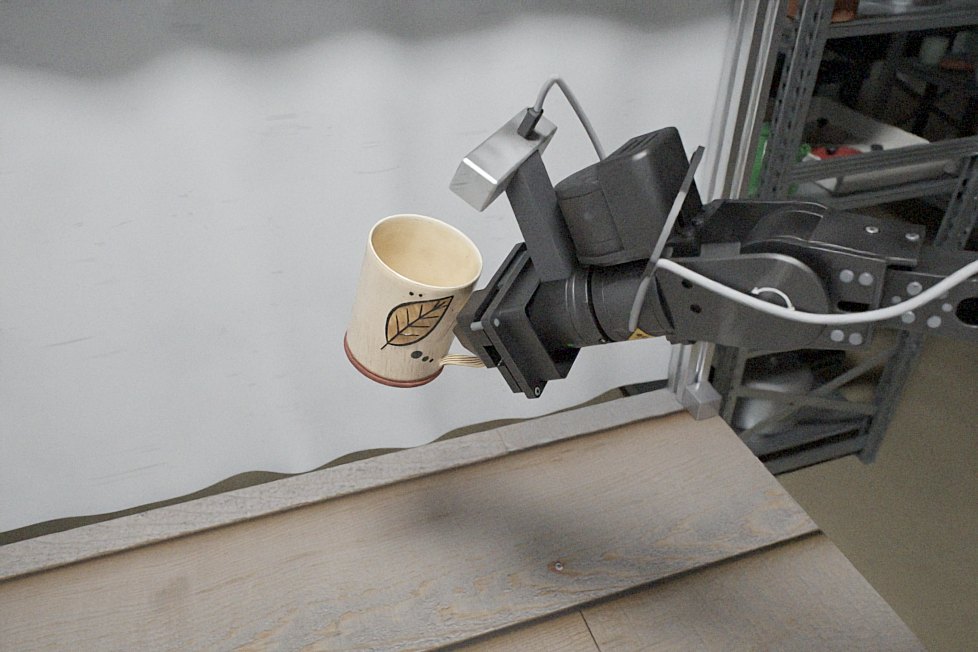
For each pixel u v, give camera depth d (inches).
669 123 33.56
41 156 25.32
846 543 74.72
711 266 14.41
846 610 30.18
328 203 29.91
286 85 26.93
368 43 26.70
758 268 13.89
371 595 30.87
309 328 32.92
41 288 27.70
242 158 27.61
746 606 30.35
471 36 28.05
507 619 29.90
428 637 29.25
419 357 21.32
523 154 16.70
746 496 35.36
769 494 35.46
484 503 35.07
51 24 23.63
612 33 29.82
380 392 36.03
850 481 81.82
